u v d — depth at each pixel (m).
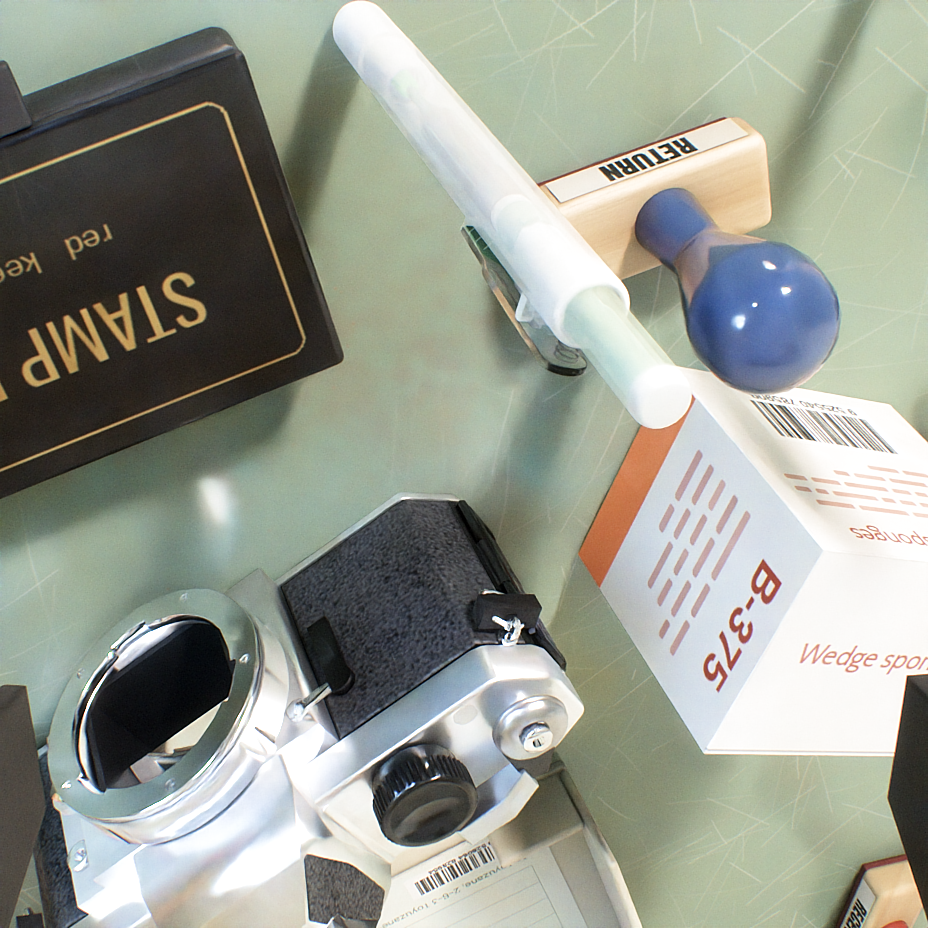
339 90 0.298
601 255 0.322
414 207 0.320
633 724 0.448
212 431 0.336
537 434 0.369
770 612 0.326
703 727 0.341
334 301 0.327
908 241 0.373
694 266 0.294
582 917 0.491
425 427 0.356
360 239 0.320
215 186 0.282
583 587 0.406
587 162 0.328
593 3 0.306
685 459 0.359
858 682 0.345
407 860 0.443
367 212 0.317
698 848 0.499
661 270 0.352
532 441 0.369
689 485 0.357
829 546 0.315
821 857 0.530
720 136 0.321
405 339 0.339
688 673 0.349
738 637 0.334
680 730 0.457
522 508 0.381
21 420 0.297
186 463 0.338
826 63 0.333
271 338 0.305
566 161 0.326
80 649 0.359
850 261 0.370
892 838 0.539
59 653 0.358
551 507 0.384
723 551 0.343
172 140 0.273
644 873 0.497
